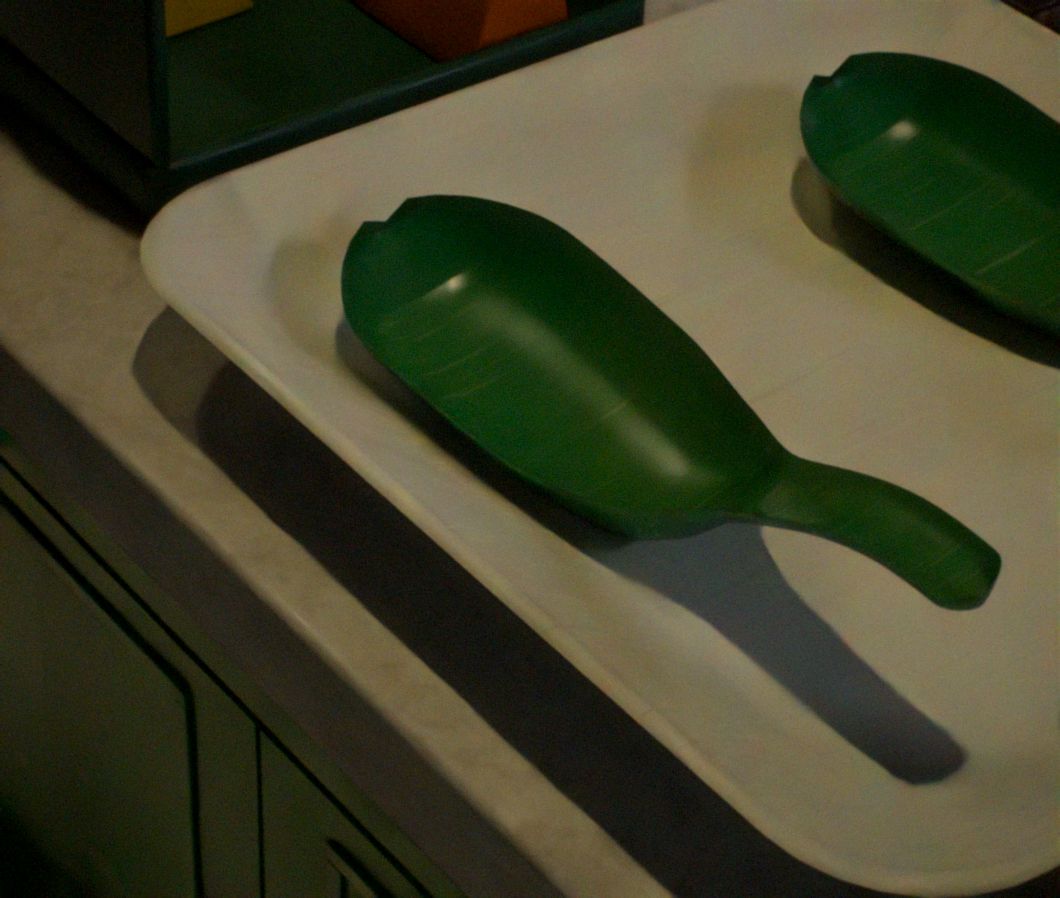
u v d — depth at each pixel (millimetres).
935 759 407
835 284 503
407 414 462
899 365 484
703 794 408
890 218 513
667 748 382
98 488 478
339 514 456
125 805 550
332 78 556
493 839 405
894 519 399
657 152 525
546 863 397
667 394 462
